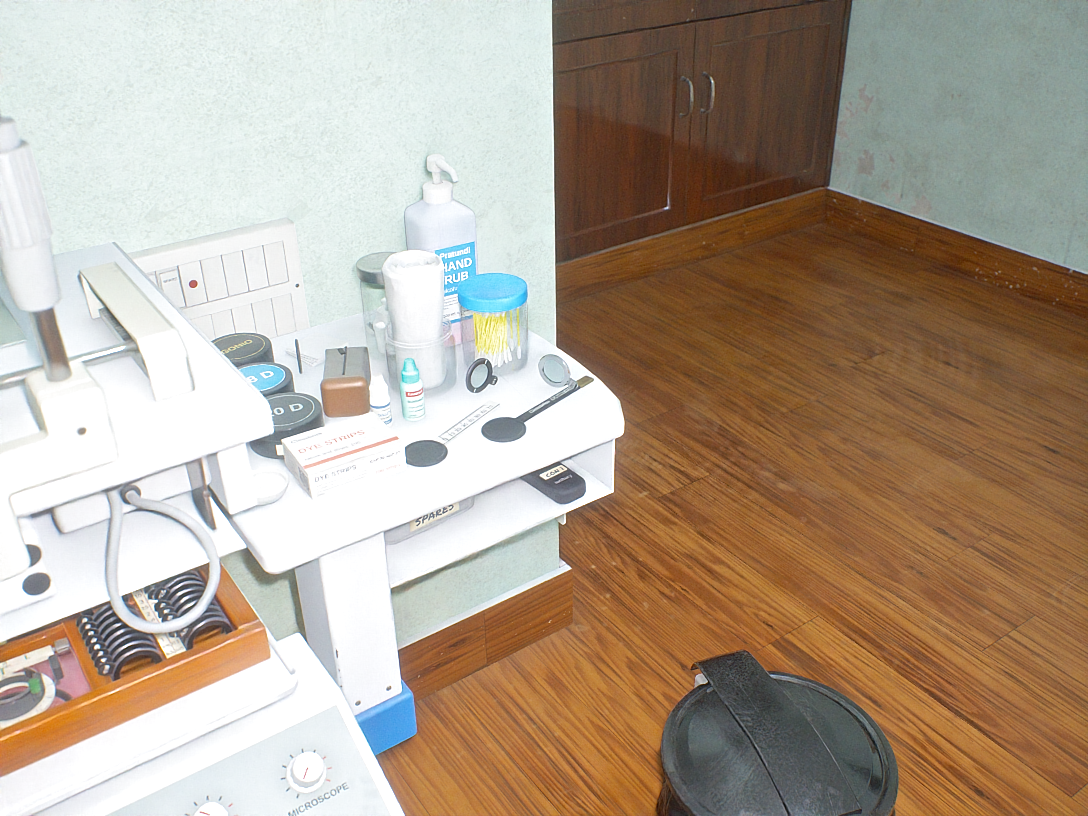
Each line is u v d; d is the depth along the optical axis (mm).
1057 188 2806
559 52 2634
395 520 913
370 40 1196
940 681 1692
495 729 1622
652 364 2656
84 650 795
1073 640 1768
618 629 1812
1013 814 1470
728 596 1881
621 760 1565
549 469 1093
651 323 2863
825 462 2253
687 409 2458
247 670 817
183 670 782
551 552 1740
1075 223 2794
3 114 1012
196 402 718
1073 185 2767
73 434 628
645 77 2825
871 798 1125
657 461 2268
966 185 3031
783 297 2995
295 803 814
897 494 2145
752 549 1997
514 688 1696
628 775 1541
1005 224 2966
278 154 1188
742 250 3310
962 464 2236
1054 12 2671
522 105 1350
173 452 690
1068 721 1615
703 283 3092
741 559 1972
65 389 625
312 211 1241
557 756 1574
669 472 2230
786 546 2003
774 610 1847
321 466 913
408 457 969
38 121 1032
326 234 1263
